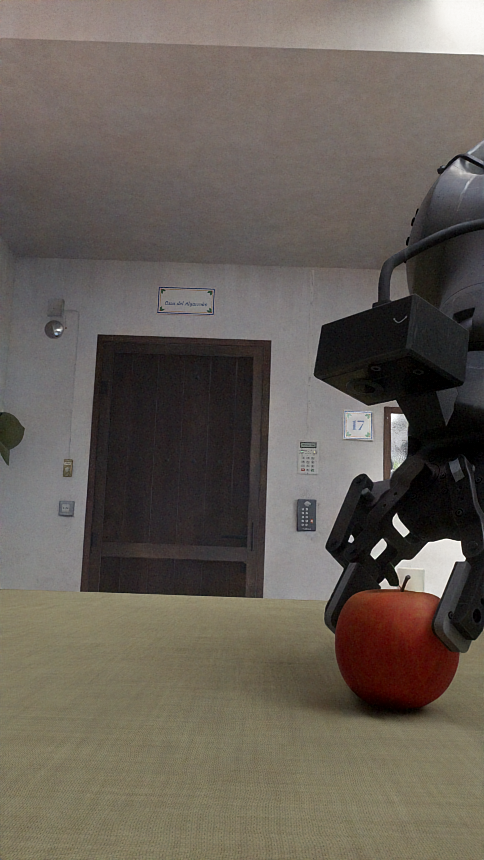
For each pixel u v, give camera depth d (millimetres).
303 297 4058
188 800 229
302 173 3072
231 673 463
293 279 4073
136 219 3563
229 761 272
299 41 2309
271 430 3949
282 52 2329
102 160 3025
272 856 189
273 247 3835
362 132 2756
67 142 2898
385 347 382
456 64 2356
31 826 203
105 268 4079
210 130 2779
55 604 923
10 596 1027
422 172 3029
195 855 188
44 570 3838
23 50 2363
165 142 2873
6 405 3965
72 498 3893
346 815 221
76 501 3891
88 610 858
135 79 2490
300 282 4071
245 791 239
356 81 2459
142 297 4055
